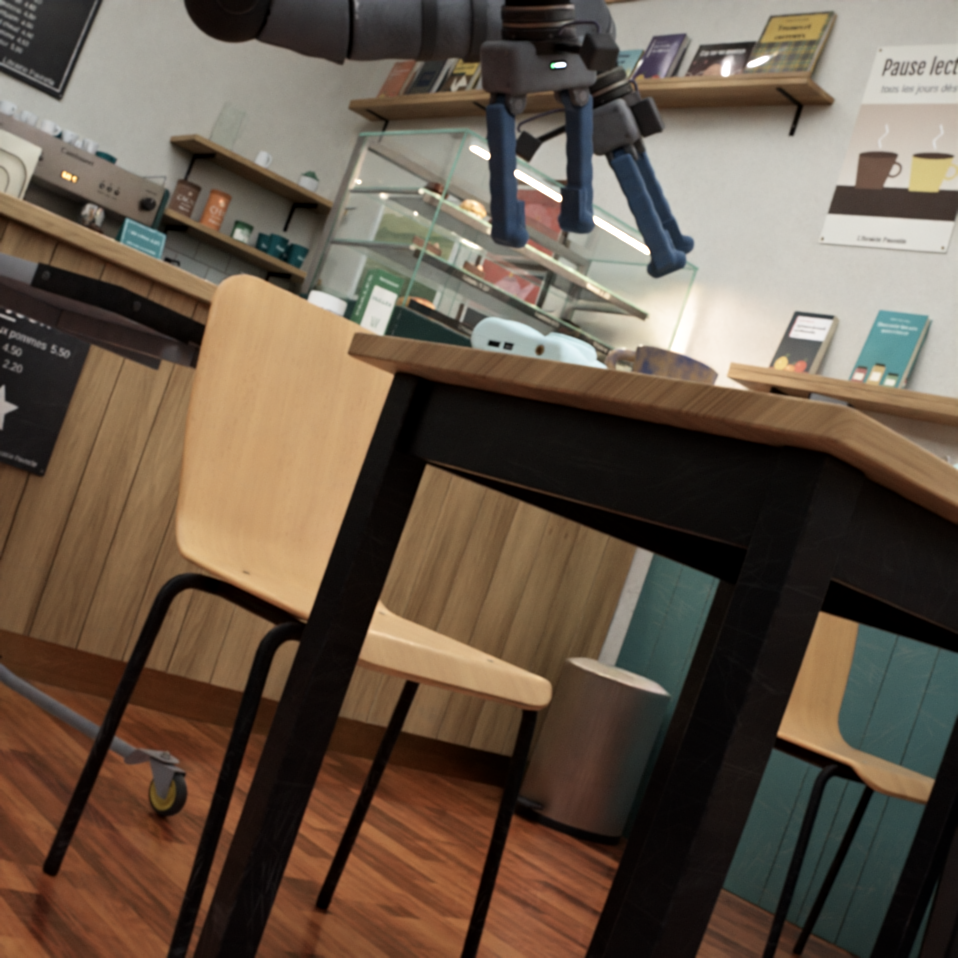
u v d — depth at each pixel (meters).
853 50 3.864
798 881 3.212
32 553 2.871
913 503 1.024
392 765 3.542
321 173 5.771
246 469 1.937
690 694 1.685
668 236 1.384
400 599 3.469
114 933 1.620
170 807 2.226
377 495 1.364
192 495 1.873
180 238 5.434
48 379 2.822
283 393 1.985
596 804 3.424
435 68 5.418
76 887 1.733
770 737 0.955
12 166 2.772
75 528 2.921
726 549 1.661
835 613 1.569
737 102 4.116
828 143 3.839
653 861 0.951
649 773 3.648
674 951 0.936
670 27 4.495
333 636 1.360
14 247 2.736
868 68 3.803
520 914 2.444
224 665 3.198
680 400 1.013
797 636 0.953
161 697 3.124
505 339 1.269
